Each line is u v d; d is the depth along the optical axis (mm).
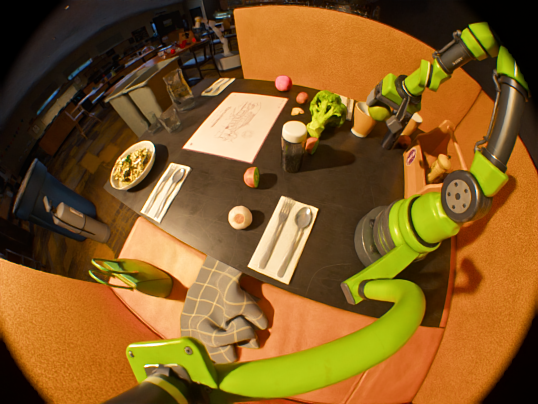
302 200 446
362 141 527
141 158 479
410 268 340
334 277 360
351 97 1008
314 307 586
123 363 255
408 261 224
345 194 445
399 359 415
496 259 235
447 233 158
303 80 1054
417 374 334
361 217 414
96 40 2529
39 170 571
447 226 157
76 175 1764
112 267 483
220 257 399
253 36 818
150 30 4780
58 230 871
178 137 599
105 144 1938
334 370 52
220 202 461
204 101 701
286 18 629
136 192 505
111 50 2739
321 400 389
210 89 741
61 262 1135
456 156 664
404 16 1039
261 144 538
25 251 1000
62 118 2231
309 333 543
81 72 2226
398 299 89
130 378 216
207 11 5718
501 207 253
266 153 521
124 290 639
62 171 1971
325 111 484
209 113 647
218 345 467
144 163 515
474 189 98
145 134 647
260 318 545
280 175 483
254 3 5688
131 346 58
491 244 293
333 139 534
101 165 1716
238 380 55
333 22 554
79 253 1182
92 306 387
